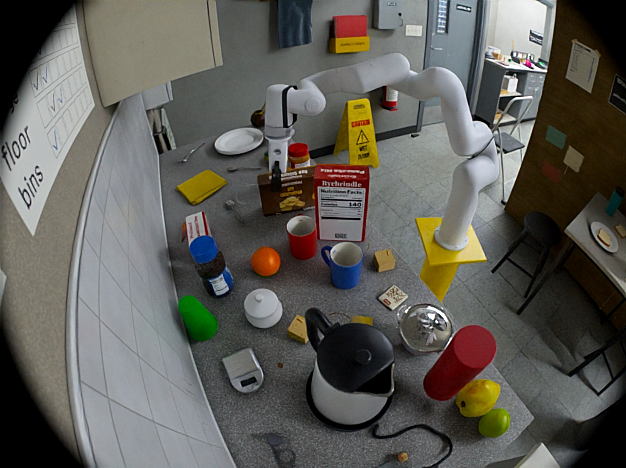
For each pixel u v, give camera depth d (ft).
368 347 1.445
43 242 0.658
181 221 3.201
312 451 1.628
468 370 1.291
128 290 1.343
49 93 0.771
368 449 1.628
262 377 1.977
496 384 1.683
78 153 1.123
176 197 3.515
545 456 1.319
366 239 2.970
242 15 5.636
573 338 4.758
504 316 5.414
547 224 5.201
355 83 2.462
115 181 1.661
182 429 1.141
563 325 5.035
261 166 3.906
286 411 1.839
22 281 0.481
